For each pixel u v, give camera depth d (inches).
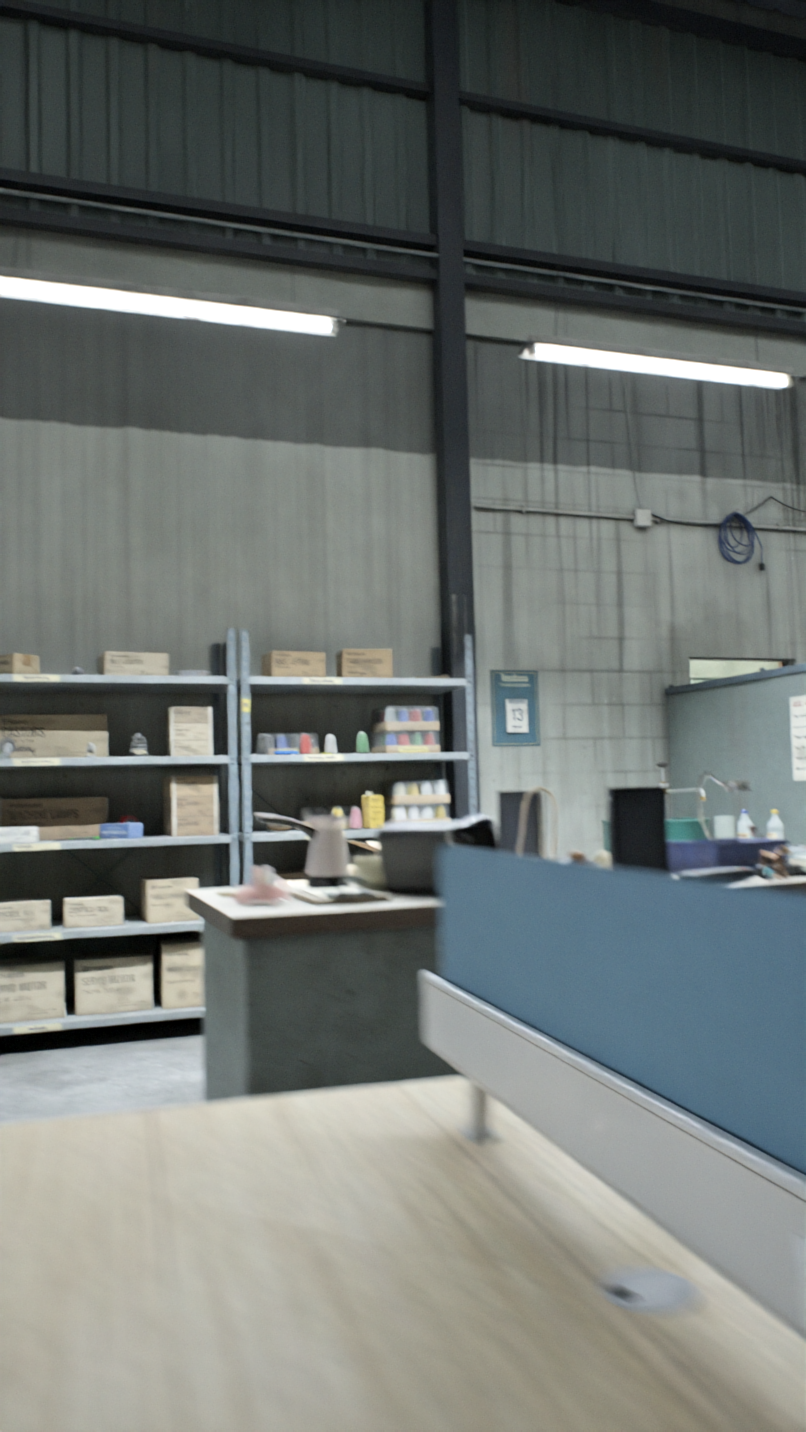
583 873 34.06
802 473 275.67
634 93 266.67
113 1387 26.14
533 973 38.18
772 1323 28.39
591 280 253.30
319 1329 28.71
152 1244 34.48
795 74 283.31
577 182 259.69
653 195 266.66
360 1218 36.14
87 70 222.63
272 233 228.24
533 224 254.31
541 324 252.16
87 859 211.39
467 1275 31.68
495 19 254.60
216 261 227.44
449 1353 27.31
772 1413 24.34
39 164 217.54
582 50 261.99
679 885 28.29
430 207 245.16
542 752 245.63
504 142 253.86
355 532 234.68
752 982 25.08
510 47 256.30
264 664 214.56
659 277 260.48
